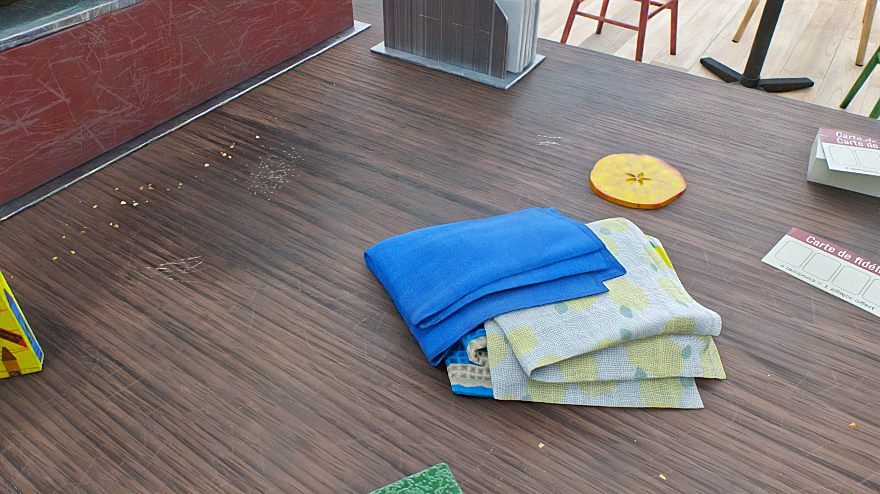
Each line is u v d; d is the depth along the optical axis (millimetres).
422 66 721
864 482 345
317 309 438
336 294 449
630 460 354
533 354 364
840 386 393
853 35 3120
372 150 590
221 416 373
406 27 721
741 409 380
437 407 379
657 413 377
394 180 554
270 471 347
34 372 396
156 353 408
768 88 2642
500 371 372
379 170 565
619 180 549
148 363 402
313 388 389
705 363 395
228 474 346
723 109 653
